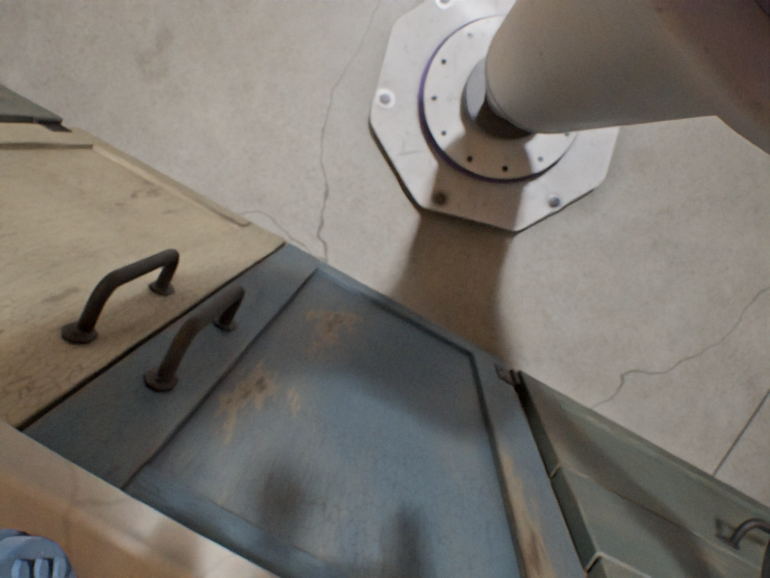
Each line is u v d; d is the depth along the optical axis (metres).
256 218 1.140
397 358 0.798
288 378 0.584
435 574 0.418
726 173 1.077
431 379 0.791
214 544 0.277
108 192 0.813
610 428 0.989
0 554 0.079
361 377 0.678
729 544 0.746
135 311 0.526
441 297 1.142
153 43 1.102
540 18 0.339
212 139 1.123
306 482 0.443
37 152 0.812
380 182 1.117
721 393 1.138
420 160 1.061
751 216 1.085
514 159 0.989
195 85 1.109
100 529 0.253
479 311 1.141
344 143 1.110
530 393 0.933
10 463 0.256
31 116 0.929
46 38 1.111
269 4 1.080
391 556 0.412
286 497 0.414
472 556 0.461
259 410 0.502
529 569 0.465
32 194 0.668
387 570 0.396
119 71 1.113
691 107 0.261
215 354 0.530
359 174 1.117
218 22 1.090
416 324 0.981
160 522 0.272
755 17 0.130
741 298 1.108
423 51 1.033
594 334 1.135
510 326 1.142
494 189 1.061
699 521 0.778
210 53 1.099
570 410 0.987
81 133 0.986
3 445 0.263
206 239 0.846
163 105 1.118
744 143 1.066
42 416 0.359
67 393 0.382
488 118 0.925
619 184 1.092
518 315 1.138
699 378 1.136
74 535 0.253
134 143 1.132
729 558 0.705
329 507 0.429
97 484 0.273
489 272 1.130
